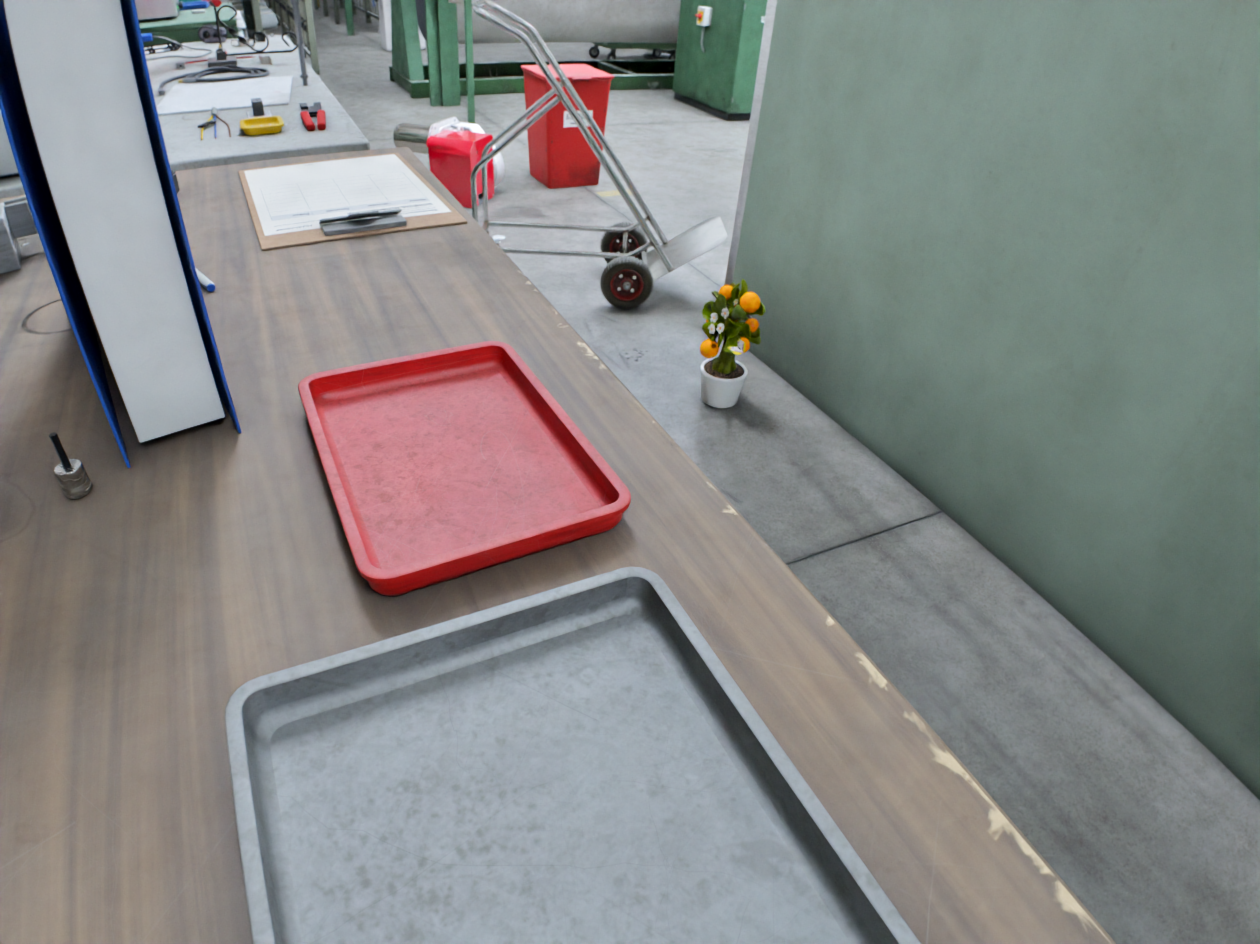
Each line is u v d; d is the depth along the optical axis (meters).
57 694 0.314
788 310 2.287
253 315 0.616
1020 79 1.400
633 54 8.134
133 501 0.422
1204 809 1.236
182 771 0.292
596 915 0.258
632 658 0.351
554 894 0.263
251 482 0.442
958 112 1.559
